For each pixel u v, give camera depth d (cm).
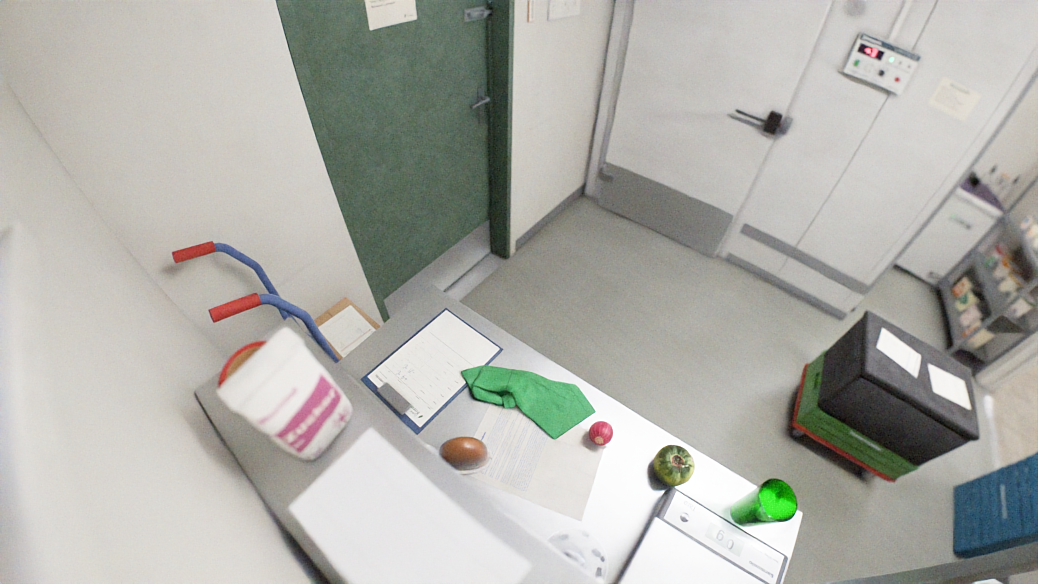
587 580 34.6
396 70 125.0
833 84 150.8
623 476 79.6
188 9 59.5
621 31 202.5
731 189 215.6
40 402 12.2
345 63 108.0
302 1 86.5
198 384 52.9
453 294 226.2
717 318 219.0
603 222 277.8
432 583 29.2
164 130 68.3
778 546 67.5
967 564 29.8
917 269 245.9
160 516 18.3
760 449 164.1
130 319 41.6
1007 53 91.7
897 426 120.5
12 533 7.3
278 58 81.9
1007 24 86.1
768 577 58.9
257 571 23.6
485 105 174.0
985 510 113.9
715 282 239.6
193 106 71.2
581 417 89.0
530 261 247.4
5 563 6.8
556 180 252.0
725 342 207.1
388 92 127.4
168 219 78.1
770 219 216.4
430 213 181.7
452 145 170.1
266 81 82.6
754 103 177.1
